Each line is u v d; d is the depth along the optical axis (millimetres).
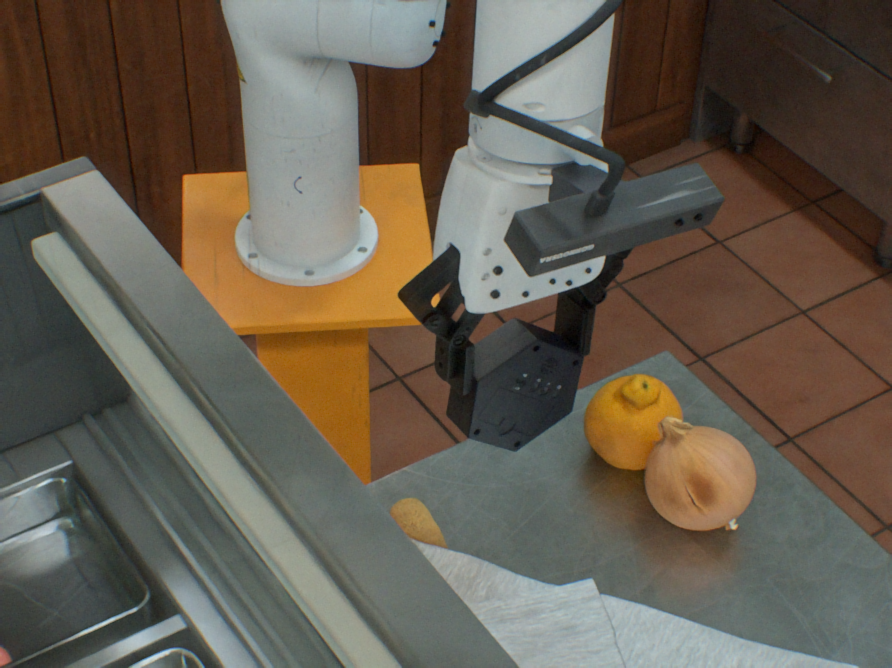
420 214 1573
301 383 1602
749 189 2873
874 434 2463
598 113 969
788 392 2523
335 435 1658
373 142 2556
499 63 939
